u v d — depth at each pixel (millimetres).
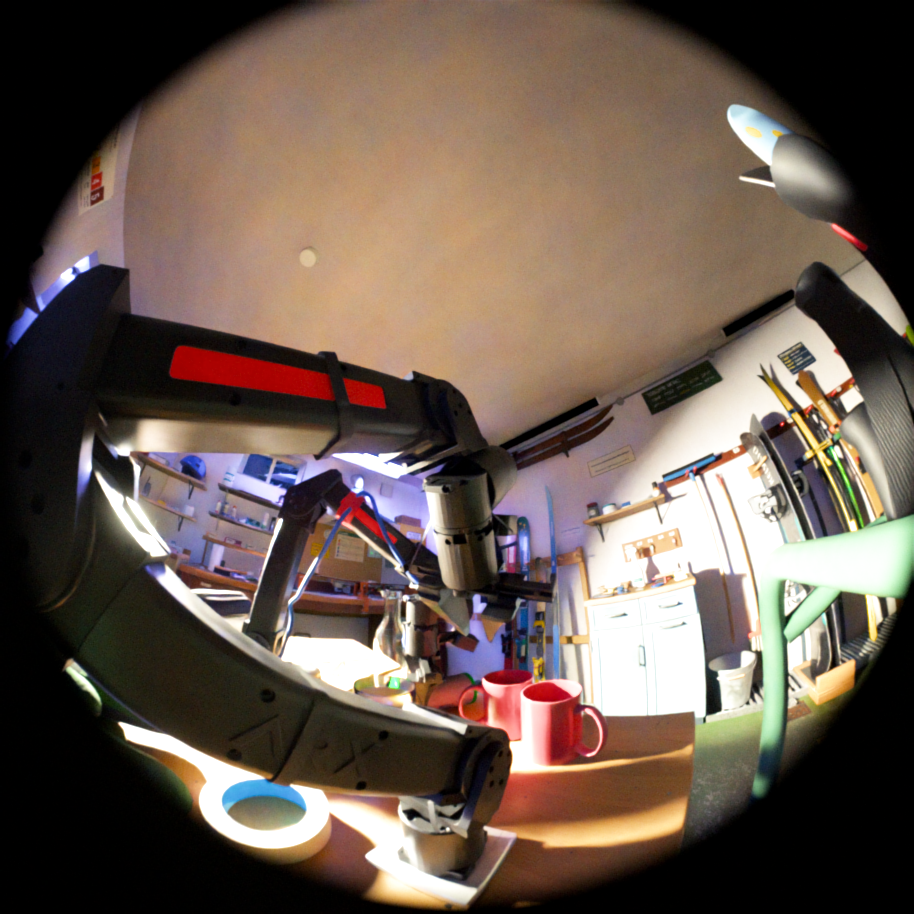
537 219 876
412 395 182
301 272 1006
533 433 2272
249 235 751
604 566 1479
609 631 978
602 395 1926
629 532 1454
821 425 585
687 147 390
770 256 632
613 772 90
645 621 877
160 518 1077
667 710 539
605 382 1796
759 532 798
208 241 679
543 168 668
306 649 516
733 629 647
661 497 1229
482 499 205
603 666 898
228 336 80
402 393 173
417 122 501
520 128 525
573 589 1560
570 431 2081
